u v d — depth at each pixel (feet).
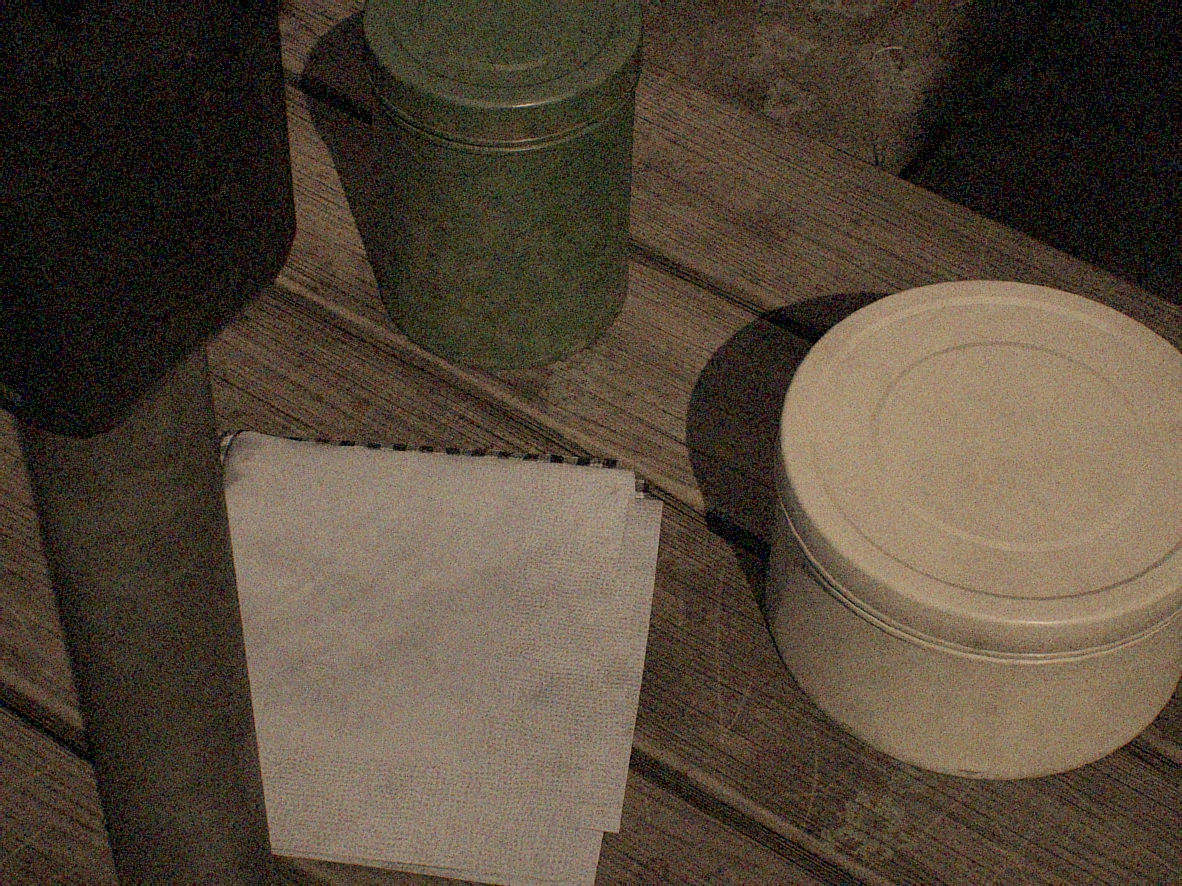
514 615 2.567
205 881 2.043
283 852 2.402
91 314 1.468
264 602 2.565
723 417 2.787
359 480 2.668
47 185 1.386
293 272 2.919
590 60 2.588
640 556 2.632
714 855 2.421
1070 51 6.926
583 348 2.845
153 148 1.438
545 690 2.508
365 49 2.620
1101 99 6.799
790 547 2.464
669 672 2.560
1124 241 6.444
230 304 1.583
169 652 1.821
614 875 2.404
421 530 2.636
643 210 2.998
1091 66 6.887
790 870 2.412
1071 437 2.442
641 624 2.575
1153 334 2.533
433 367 2.841
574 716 2.488
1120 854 2.431
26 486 2.702
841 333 2.523
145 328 1.513
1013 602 2.309
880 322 2.536
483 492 2.658
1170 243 6.442
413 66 2.575
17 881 2.387
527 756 2.458
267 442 2.679
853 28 6.969
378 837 2.407
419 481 2.667
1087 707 2.417
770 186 3.029
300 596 2.577
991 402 2.469
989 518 2.374
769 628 2.599
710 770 2.484
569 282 2.756
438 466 2.675
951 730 2.435
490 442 2.756
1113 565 2.344
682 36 6.932
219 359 2.828
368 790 2.432
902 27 6.976
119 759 1.926
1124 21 7.014
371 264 2.930
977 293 2.566
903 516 2.378
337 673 2.516
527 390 2.807
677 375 2.826
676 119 3.104
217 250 1.542
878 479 2.406
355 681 2.510
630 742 2.482
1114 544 2.360
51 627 2.581
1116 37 6.969
